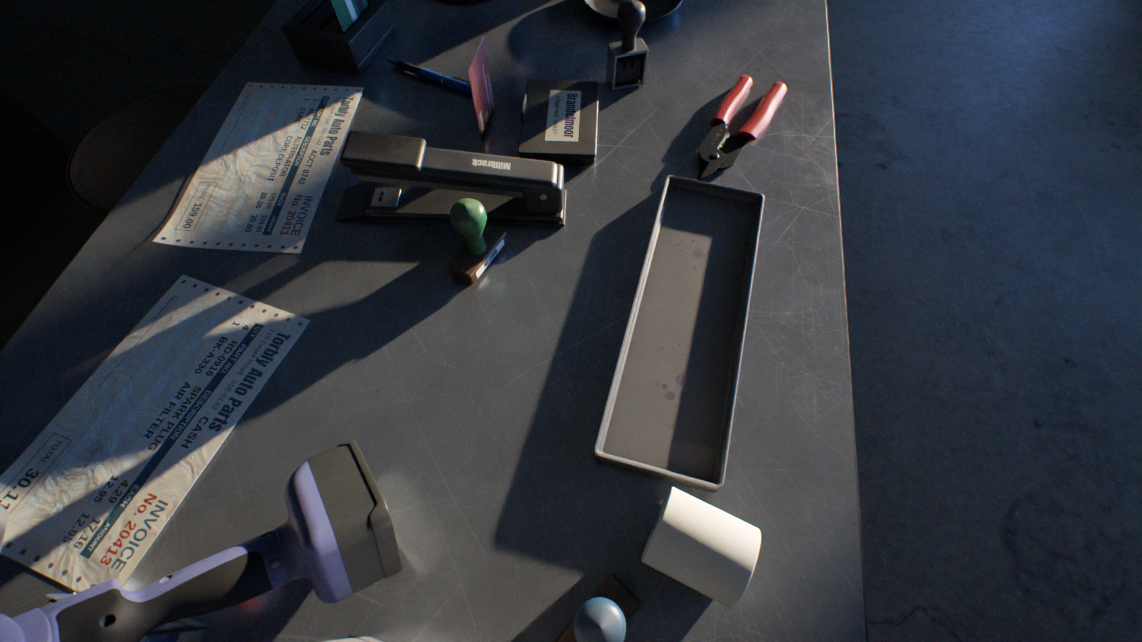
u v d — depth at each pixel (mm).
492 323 470
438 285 489
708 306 474
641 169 559
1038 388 1514
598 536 385
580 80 628
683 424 422
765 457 413
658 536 337
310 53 629
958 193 1866
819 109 605
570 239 515
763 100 595
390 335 464
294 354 455
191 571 298
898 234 1778
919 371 1538
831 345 460
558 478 405
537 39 665
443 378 444
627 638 355
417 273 495
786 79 630
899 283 1684
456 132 585
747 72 636
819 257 505
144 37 2278
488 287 488
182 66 2187
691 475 402
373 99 611
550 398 436
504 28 676
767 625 358
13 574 372
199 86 1075
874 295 1662
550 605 364
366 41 623
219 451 414
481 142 578
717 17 688
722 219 522
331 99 609
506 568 375
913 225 1797
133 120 1020
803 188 547
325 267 498
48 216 1805
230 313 473
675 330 462
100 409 428
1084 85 2146
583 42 662
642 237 516
